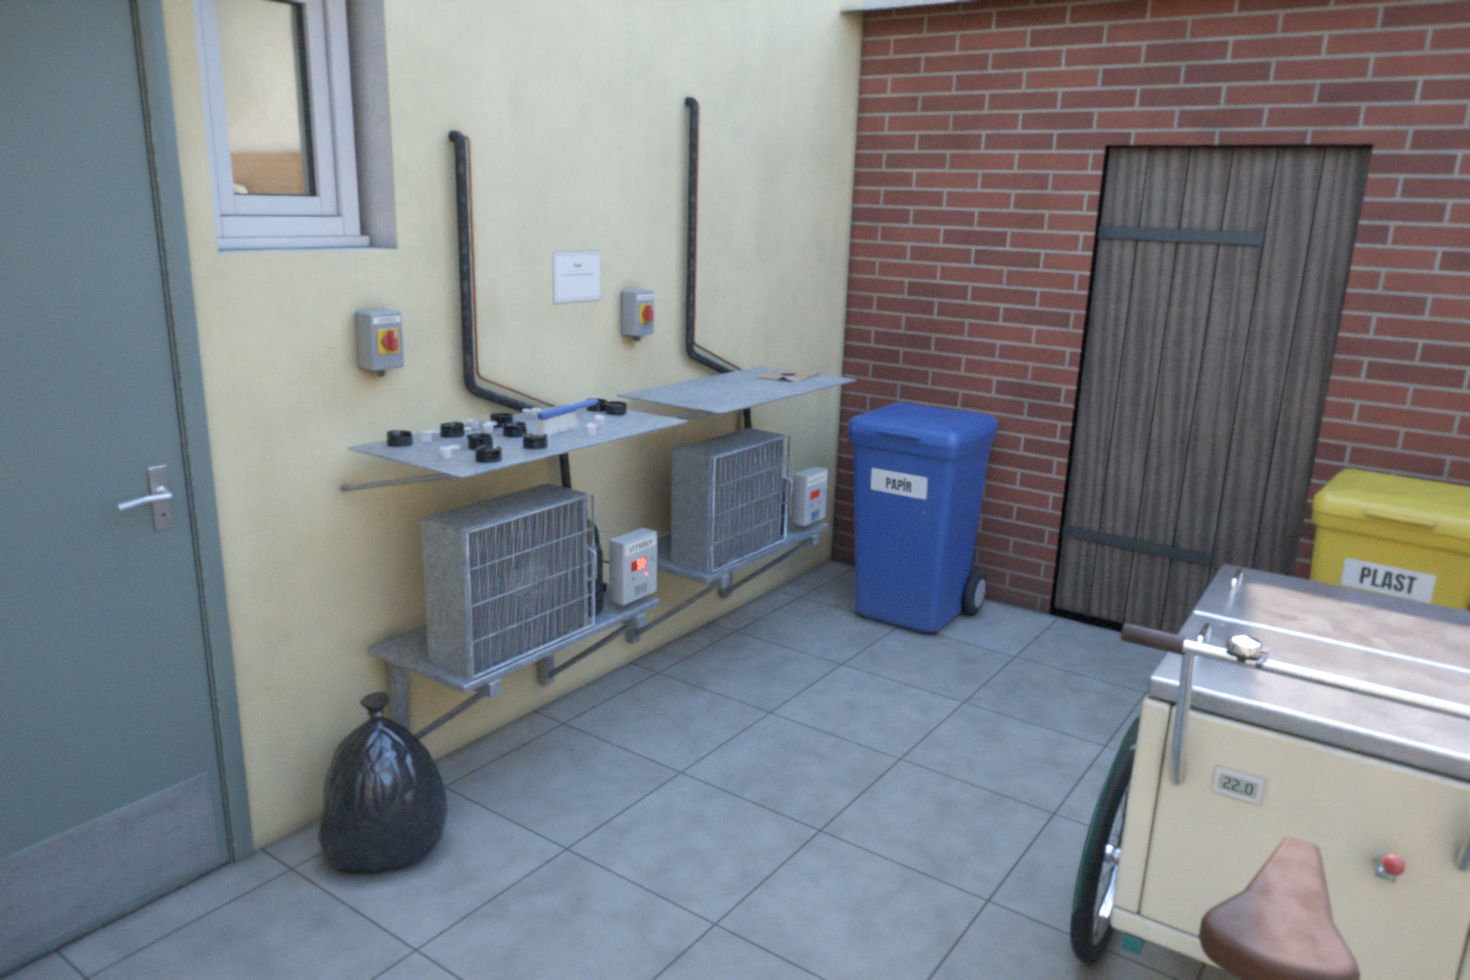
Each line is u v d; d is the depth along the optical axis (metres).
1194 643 1.762
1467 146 3.401
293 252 2.569
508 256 3.132
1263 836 1.868
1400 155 3.509
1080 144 4.096
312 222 2.720
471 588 2.714
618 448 3.705
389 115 2.723
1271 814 1.852
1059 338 4.299
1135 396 4.228
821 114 4.382
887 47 4.471
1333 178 3.684
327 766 2.931
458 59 2.860
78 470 2.259
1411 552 3.168
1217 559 4.173
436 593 2.761
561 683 3.684
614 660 3.908
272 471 2.630
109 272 2.237
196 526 2.488
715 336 4.056
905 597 4.303
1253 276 3.893
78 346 2.214
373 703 2.673
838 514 5.099
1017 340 4.403
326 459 2.750
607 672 3.886
